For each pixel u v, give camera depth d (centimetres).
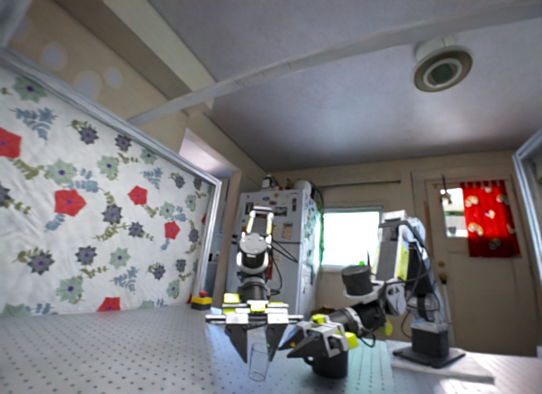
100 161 73.8
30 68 52.3
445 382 42.2
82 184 68.2
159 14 124.9
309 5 114.3
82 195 68.1
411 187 243.3
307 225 223.3
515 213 190.1
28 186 54.9
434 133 205.6
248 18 124.9
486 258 191.6
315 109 196.7
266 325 42.5
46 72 55.9
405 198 242.6
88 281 67.9
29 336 41.2
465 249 201.3
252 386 38.5
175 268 102.1
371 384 41.9
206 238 118.0
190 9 121.5
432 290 54.9
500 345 165.0
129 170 83.9
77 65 104.5
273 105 197.7
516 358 53.6
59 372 31.7
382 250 55.5
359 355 58.6
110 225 76.1
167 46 130.8
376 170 267.9
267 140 254.7
